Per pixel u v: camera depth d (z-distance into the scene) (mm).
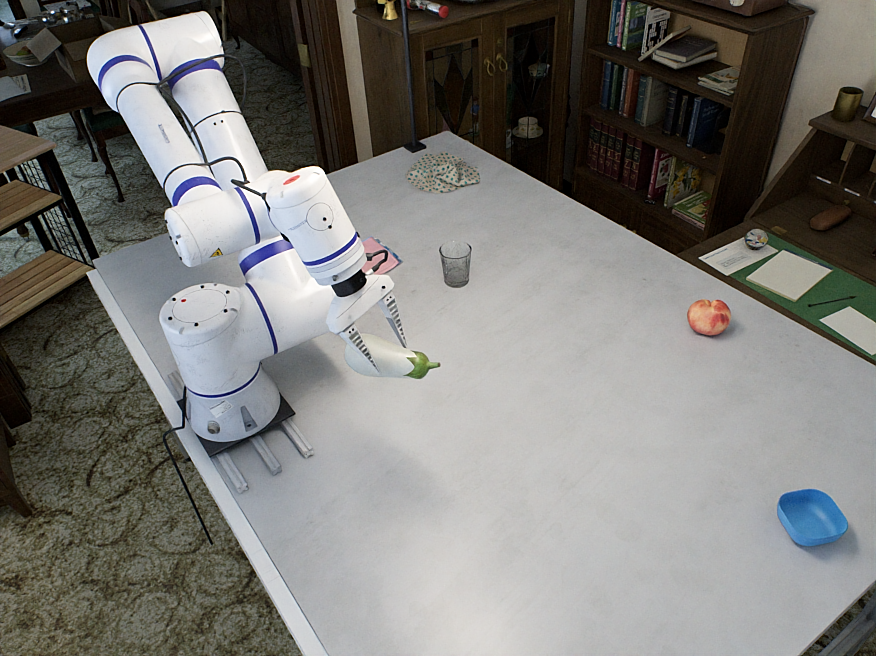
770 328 1684
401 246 2045
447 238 2062
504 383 1598
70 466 2669
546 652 1134
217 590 2243
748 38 2229
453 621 1183
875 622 1818
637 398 1539
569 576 1232
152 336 1802
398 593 1227
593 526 1304
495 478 1400
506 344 1698
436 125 2720
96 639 2143
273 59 5453
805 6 2338
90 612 2212
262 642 2105
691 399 1527
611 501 1343
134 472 2628
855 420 1456
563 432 1479
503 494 1370
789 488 1341
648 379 1581
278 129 4842
